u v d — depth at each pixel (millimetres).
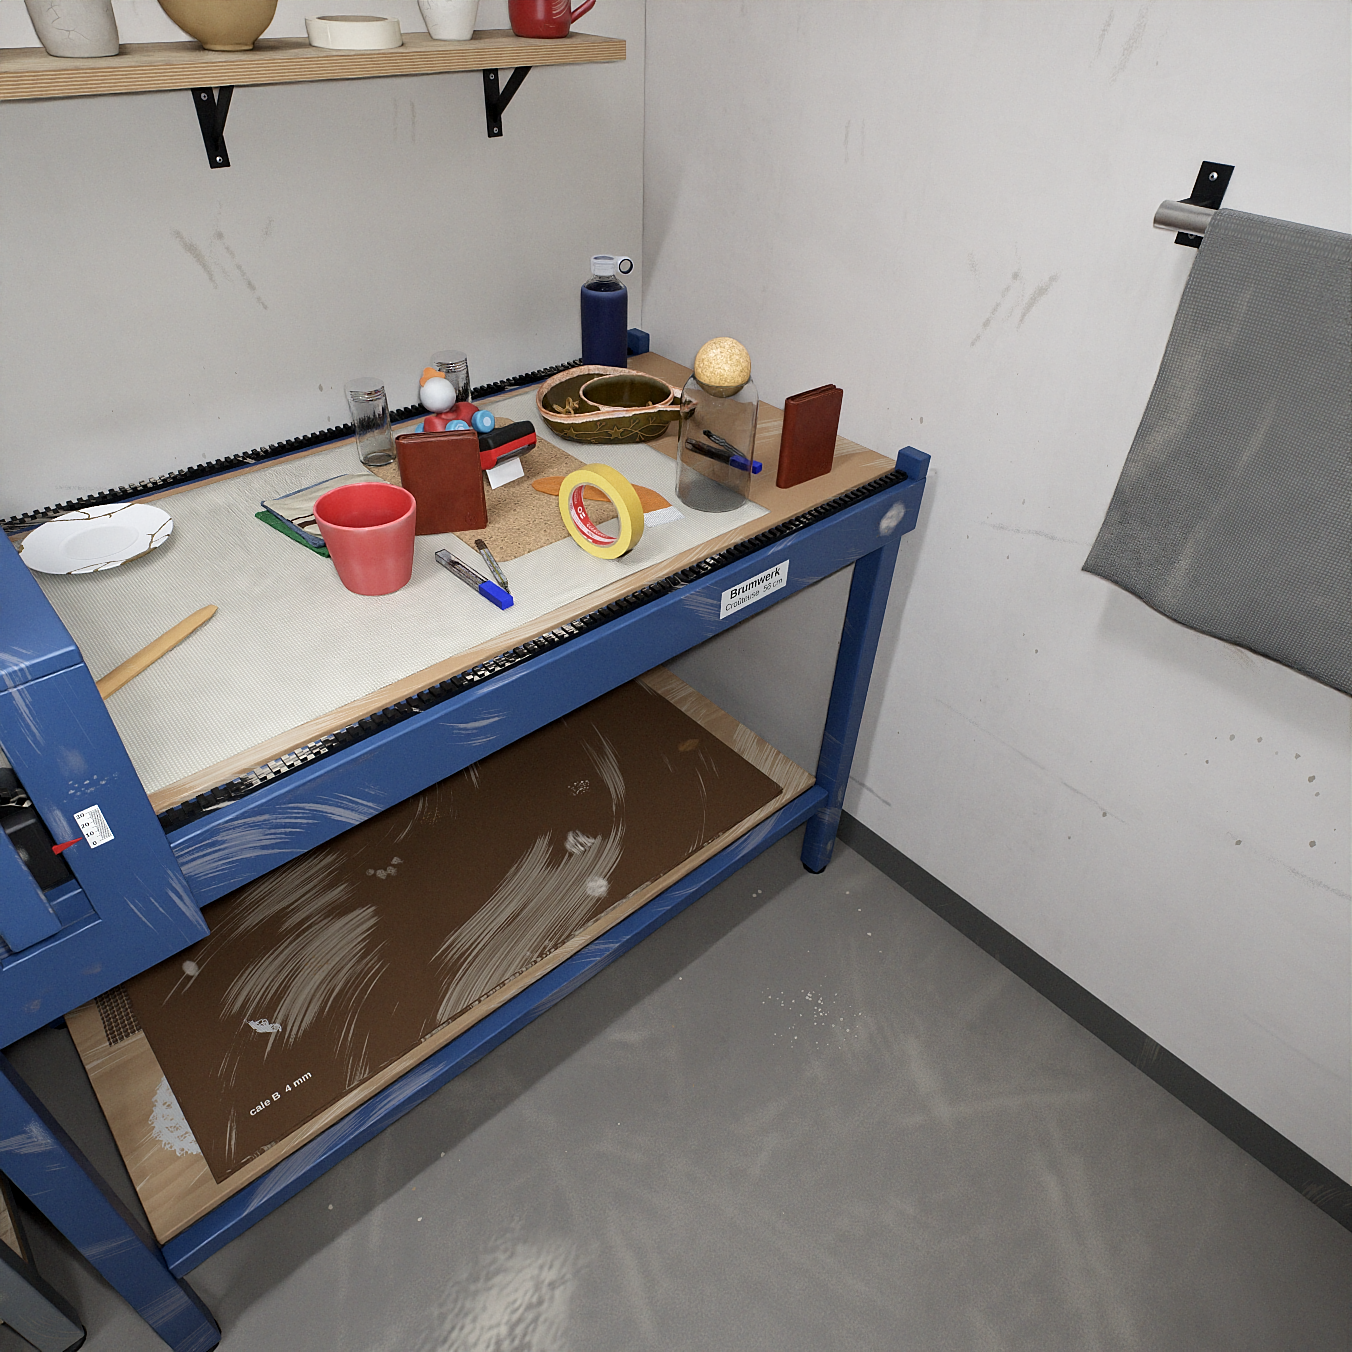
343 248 1290
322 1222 1315
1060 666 1334
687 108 1437
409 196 1316
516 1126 1427
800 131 1303
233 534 1137
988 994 1631
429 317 1427
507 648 985
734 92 1360
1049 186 1083
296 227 1236
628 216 1582
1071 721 1358
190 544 1116
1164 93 961
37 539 1089
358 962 1348
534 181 1434
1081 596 1264
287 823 839
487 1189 1356
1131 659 1246
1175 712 1229
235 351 1261
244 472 1263
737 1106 1462
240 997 1298
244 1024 1267
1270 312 890
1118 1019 1520
